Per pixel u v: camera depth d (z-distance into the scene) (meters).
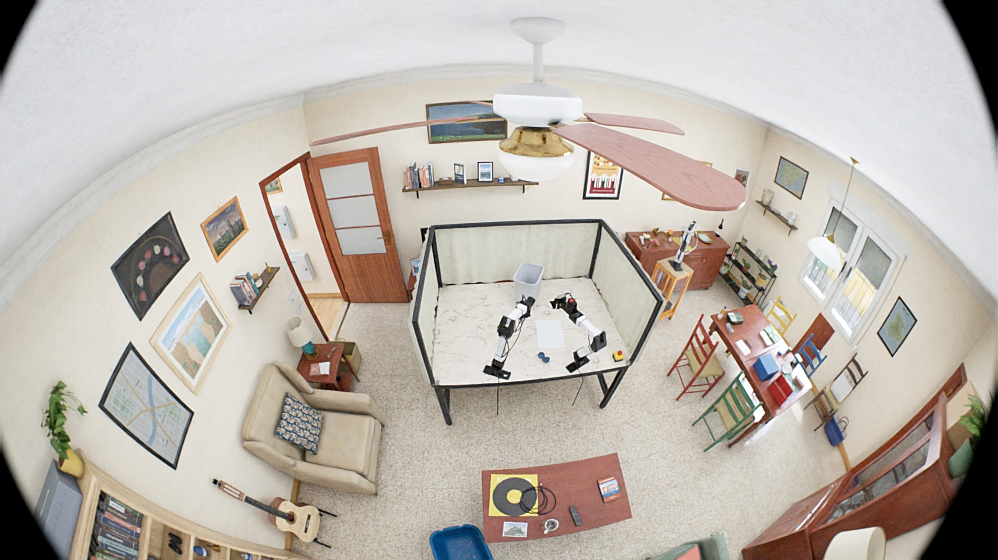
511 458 2.104
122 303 0.514
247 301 1.540
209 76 0.332
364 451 1.746
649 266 3.318
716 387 2.380
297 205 2.987
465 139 2.768
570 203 3.271
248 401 1.453
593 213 3.362
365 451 1.752
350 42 0.589
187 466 0.641
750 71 0.446
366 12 0.361
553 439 2.231
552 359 2.093
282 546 1.036
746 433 1.573
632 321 2.071
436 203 3.164
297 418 1.640
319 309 3.618
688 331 3.117
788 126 1.474
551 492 1.502
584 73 2.359
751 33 0.212
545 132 0.684
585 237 2.643
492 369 2.028
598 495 1.439
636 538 1.324
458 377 1.985
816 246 1.171
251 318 1.694
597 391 2.607
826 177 1.678
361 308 3.657
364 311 3.611
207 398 1.048
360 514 1.579
